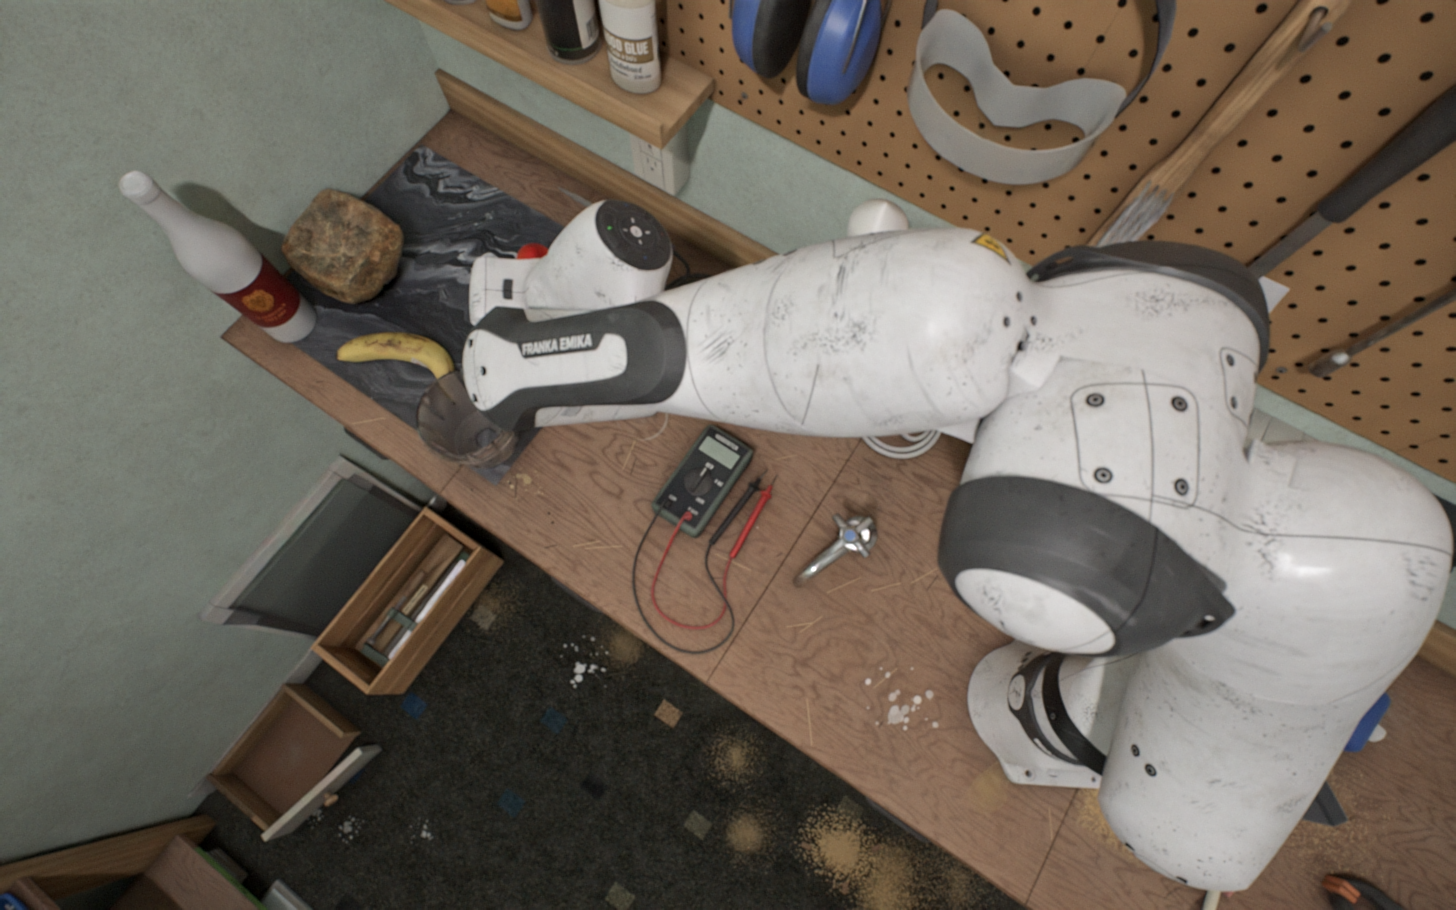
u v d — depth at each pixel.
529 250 0.953
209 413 1.030
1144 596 0.247
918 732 0.795
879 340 0.291
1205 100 0.459
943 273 0.276
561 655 1.695
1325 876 0.744
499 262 0.611
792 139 0.712
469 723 1.643
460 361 0.954
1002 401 0.306
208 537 1.162
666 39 0.698
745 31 0.536
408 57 0.994
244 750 1.585
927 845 1.553
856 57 0.519
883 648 0.827
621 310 0.387
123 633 1.118
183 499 1.075
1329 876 0.740
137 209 0.796
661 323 0.369
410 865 1.543
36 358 0.791
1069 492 0.255
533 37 0.723
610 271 0.516
